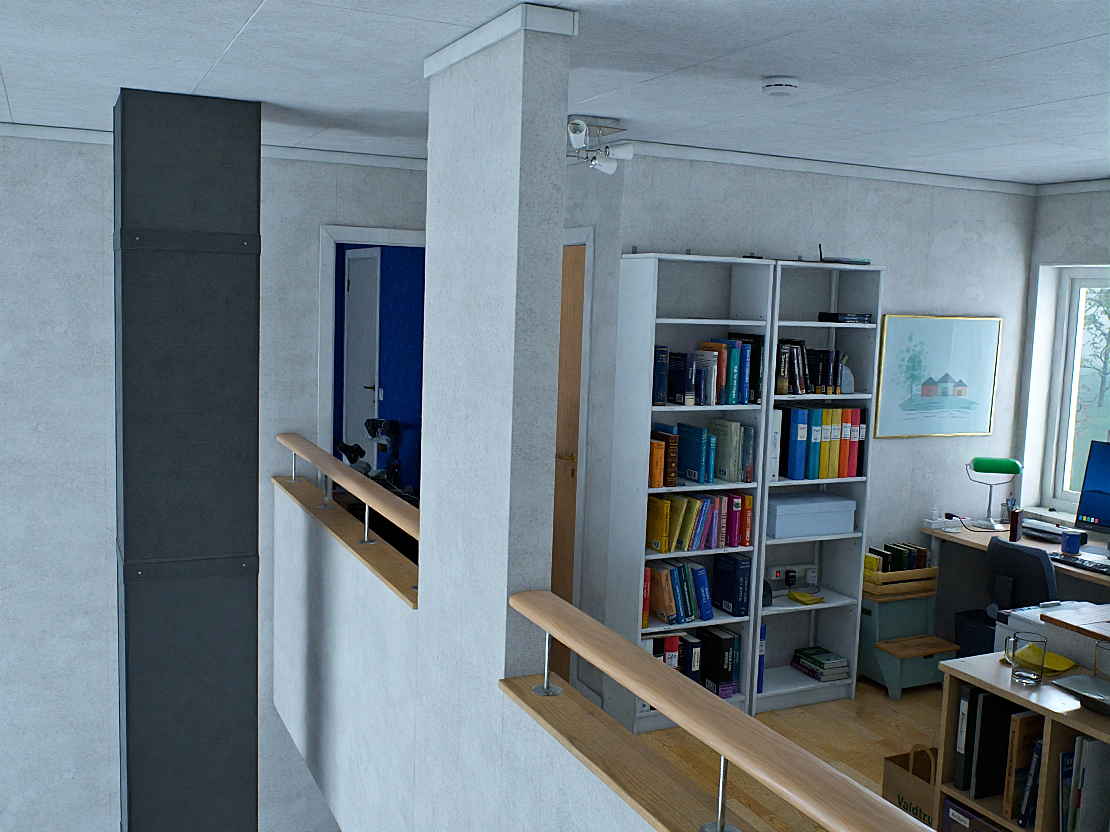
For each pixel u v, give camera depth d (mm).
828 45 2711
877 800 1548
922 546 5441
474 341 2734
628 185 4484
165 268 3764
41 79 3531
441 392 2969
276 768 5377
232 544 3973
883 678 5044
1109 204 5129
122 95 3638
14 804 4861
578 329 4880
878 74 3028
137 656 3870
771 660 5099
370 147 4991
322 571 4310
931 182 5180
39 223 4643
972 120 3705
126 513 3796
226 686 4022
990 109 3489
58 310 4714
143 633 3870
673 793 2012
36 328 4684
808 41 2678
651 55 2898
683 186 4599
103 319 4798
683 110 3727
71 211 4692
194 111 3747
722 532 4550
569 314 4962
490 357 2636
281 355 5159
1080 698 2824
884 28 2523
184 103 3729
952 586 5565
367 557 3705
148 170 3704
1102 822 2801
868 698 4990
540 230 2499
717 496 4569
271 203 5058
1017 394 5614
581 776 2214
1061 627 3229
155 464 3823
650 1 2369
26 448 4721
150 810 3950
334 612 4137
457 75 2819
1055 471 5643
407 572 3527
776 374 4606
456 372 2857
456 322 2852
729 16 2470
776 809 3863
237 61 3155
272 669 5311
